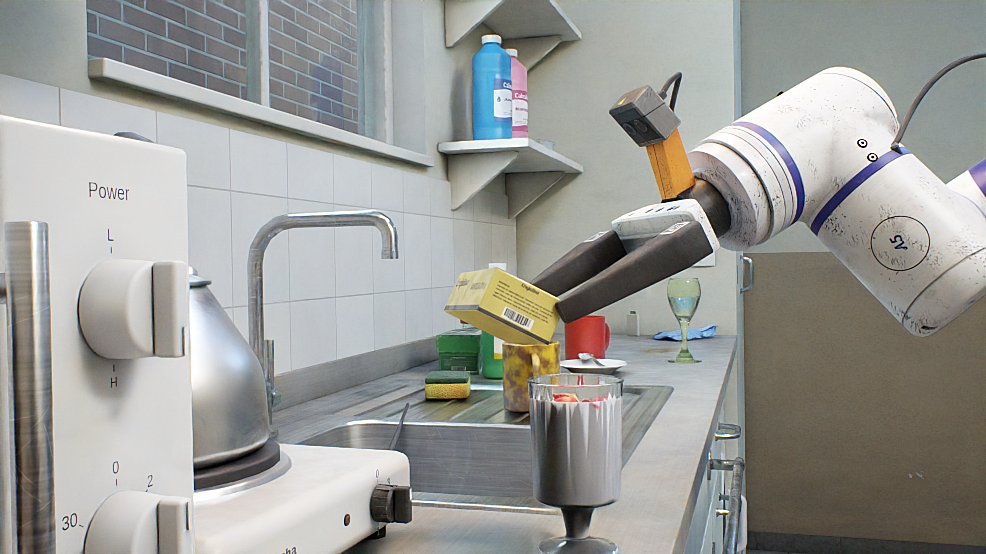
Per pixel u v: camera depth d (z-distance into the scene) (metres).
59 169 0.343
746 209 0.736
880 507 3.350
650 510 0.747
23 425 0.273
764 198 0.730
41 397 0.275
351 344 1.535
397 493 0.633
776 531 3.455
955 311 0.708
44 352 0.276
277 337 1.301
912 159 0.742
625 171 2.490
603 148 2.506
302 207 1.376
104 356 0.362
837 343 3.380
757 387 3.463
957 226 0.706
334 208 1.479
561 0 2.530
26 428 0.273
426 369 1.755
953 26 3.249
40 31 0.888
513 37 2.467
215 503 0.550
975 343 3.251
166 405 0.404
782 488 3.446
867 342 3.351
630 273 0.662
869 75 3.330
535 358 1.213
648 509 0.750
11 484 0.275
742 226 0.753
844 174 0.739
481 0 2.005
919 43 3.282
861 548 3.368
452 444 1.153
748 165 0.731
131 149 0.383
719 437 1.589
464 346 1.662
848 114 0.756
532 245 2.568
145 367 0.390
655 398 1.327
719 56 2.414
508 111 1.995
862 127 0.750
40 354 0.275
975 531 3.263
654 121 0.726
